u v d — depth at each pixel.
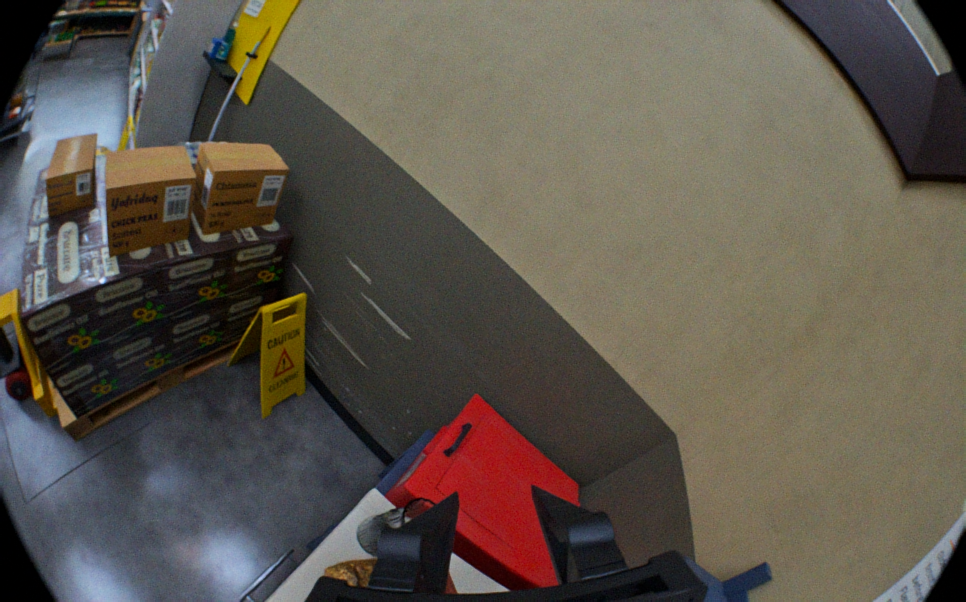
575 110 0.679
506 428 0.934
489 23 0.664
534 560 0.618
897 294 0.285
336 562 0.373
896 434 0.174
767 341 0.648
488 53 0.699
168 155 0.531
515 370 0.960
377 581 0.085
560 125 0.706
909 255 0.260
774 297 0.613
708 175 0.607
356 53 0.826
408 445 1.269
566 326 0.860
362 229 1.020
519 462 0.853
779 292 0.604
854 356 0.369
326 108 0.934
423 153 0.859
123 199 0.388
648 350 0.791
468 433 0.825
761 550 0.306
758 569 0.258
